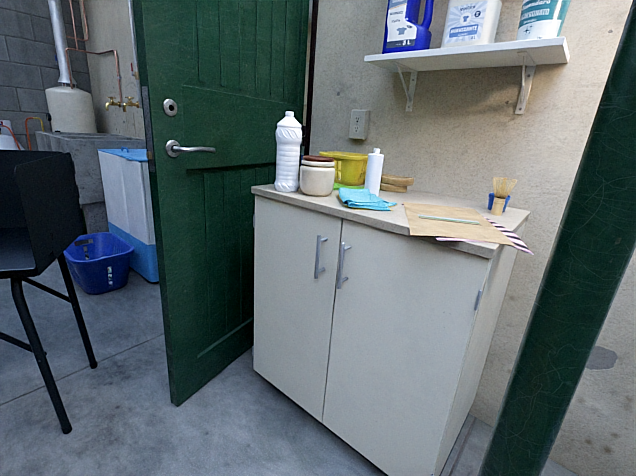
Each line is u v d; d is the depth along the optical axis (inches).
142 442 43.94
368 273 34.99
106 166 87.76
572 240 8.38
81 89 129.29
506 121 41.23
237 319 58.84
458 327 29.62
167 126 37.81
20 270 34.96
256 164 54.11
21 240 42.51
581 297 8.41
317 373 43.89
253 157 52.11
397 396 35.79
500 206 37.08
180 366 48.02
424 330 31.96
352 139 56.55
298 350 45.57
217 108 43.63
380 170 42.14
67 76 115.55
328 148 60.30
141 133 110.24
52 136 94.13
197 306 49.31
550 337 9.07
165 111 37.00
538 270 42.26
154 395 51.48
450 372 31.04
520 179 41.51
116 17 104.96
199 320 50.35
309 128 62.15
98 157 92.29
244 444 44.67
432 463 34.54
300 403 47.78
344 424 42.41
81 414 47.36
